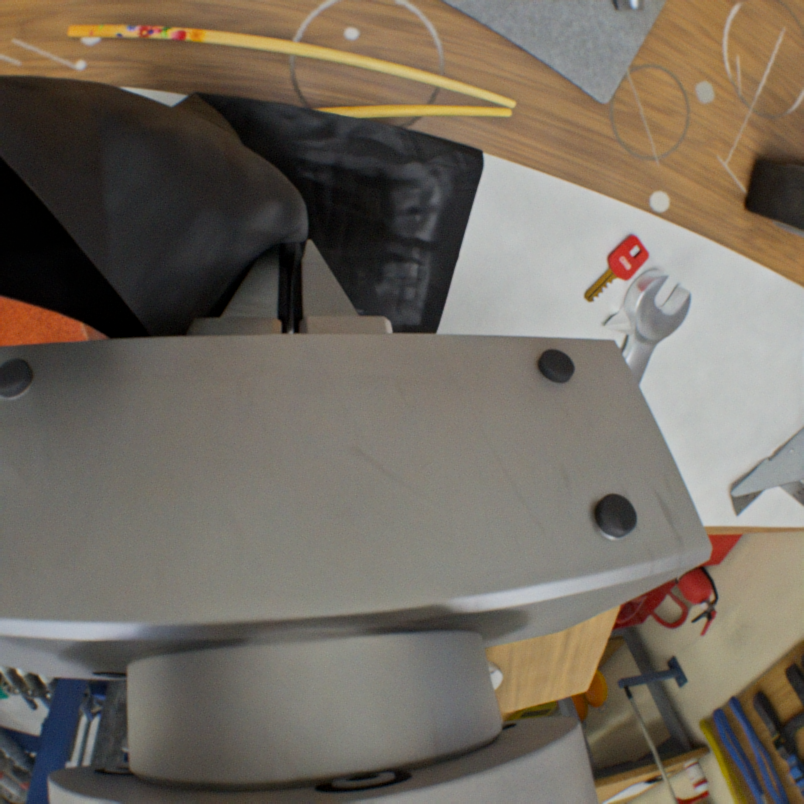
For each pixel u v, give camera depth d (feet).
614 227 0.892
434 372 0.231
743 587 5.220
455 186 0.792
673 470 0.224
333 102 0.708
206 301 0.276
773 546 4.903
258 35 0.625
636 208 0.874
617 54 0.693
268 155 0.717
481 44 0.681
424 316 0.923
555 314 0.984
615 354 0.266
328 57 0.649
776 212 0.799
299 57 0.657
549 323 0.994
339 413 0.207
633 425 0.236
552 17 0.651
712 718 5.050
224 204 0.250
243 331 0.278
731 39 0.685
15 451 0.164
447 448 0.207
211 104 0.651
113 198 0.193
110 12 0.548
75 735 6.023
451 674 0.169
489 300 0.947
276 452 0.190
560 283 0.946
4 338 0.653
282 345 0.223
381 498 0.187
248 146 0.702
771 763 3.883
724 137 0.804
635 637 6.819
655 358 1.084
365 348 0.232
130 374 0.197
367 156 0.742
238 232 0.266
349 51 0.664
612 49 0.687
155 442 0.181
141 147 0.208
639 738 6.277
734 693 4.900
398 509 0.186
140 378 0.197
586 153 0.807
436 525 0.185
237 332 0.277
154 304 0.229
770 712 4.214
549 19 0.653
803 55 0.696
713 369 1.132
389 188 0.779
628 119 0.775
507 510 0.194
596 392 0.245
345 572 0.167
